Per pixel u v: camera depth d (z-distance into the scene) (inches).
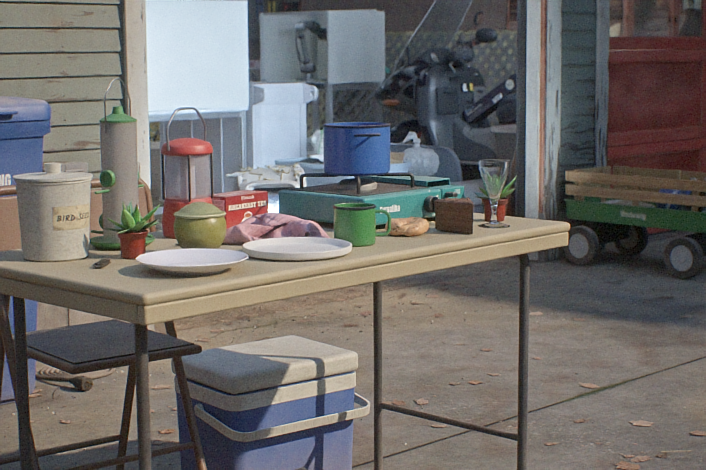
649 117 310.05
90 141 199.02
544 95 274.47
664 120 314.55
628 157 305.03
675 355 194.13
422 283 254.00
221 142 334.54
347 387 139.07
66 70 194.96
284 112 328.93
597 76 284.70
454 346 201.16
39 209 99.44
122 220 100.67
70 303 93.14
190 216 100.47
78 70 196.37
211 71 309.21
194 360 136.16
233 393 130.69
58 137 195.25
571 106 280.55
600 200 285.20
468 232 113.18
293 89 329.59
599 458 146.25
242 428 131.58
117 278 93.12
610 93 298.38
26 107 163.29
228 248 106.52
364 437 154.88
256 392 132.05
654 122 311.68
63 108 195.44
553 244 119.32
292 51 457.17
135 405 169.27
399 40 466.28
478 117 379.69
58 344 120.76
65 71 194.84
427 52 385.90
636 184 263.42
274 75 452.86
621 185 284.07
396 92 386.20
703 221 253.73
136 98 202.89
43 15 191.55
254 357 137.26
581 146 284.00
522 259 120.80
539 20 272.70
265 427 133.26
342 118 484.03
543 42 273.05
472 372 185.15
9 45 188.13
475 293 243.69
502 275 262.37
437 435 155.45
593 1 282.69
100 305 90.73
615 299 236.95
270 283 95.11
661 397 171.19
